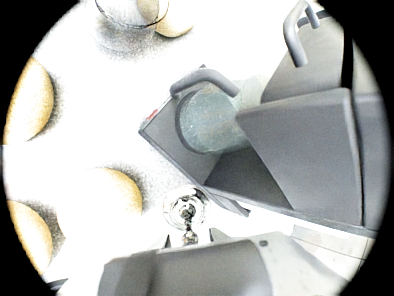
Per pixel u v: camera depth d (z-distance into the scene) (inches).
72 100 9.63
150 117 11.67
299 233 13.97
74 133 9.82
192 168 13.42
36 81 6.81
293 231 14.41
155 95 12.78
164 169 13.50
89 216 8.16
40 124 7.69
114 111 11.15
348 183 4.33
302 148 4.40
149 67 12.37
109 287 2.36
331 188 4.96
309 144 4.14
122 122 11.49
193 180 14.14
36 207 8.68
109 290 2.32
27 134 7.27
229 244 3.05
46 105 7.58
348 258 10.32
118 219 9.03
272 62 18.08
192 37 14.43
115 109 11.18
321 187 5.22
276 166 5.78
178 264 2.66
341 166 4.04
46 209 9.01
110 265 2.73
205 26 15.20
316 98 3.25
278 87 4.81
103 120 10.78
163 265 2.67
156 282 2.42
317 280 2.48
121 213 9.17
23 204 8.22
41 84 7.09
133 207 9.85
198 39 14.81
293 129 4.08
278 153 5.16
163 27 11.54
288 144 4.60
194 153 13.42
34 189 8.62
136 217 10.19
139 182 12.38
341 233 8.91
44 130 8.84
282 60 5.80
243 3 14.60
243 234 17.41
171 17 11.00
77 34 9.35
